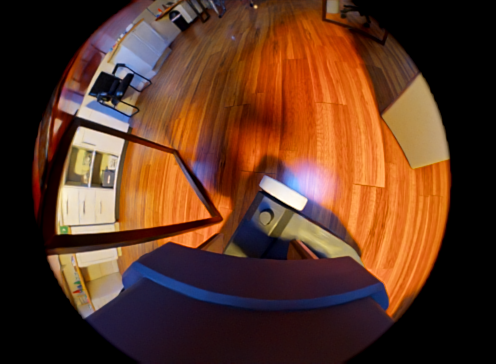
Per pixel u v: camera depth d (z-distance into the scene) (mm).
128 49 850
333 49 493
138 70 1328
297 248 81
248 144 671
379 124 397
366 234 394
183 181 830
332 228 469
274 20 715
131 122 1547
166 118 1039
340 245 319
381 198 382
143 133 1228
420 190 267
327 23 493
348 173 465
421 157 219
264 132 643
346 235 437
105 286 994
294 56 608
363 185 429
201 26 1336
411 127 226
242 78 745
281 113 616
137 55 1025
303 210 532
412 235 263
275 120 626
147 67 1319
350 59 447
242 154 678
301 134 567
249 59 748
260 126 655
